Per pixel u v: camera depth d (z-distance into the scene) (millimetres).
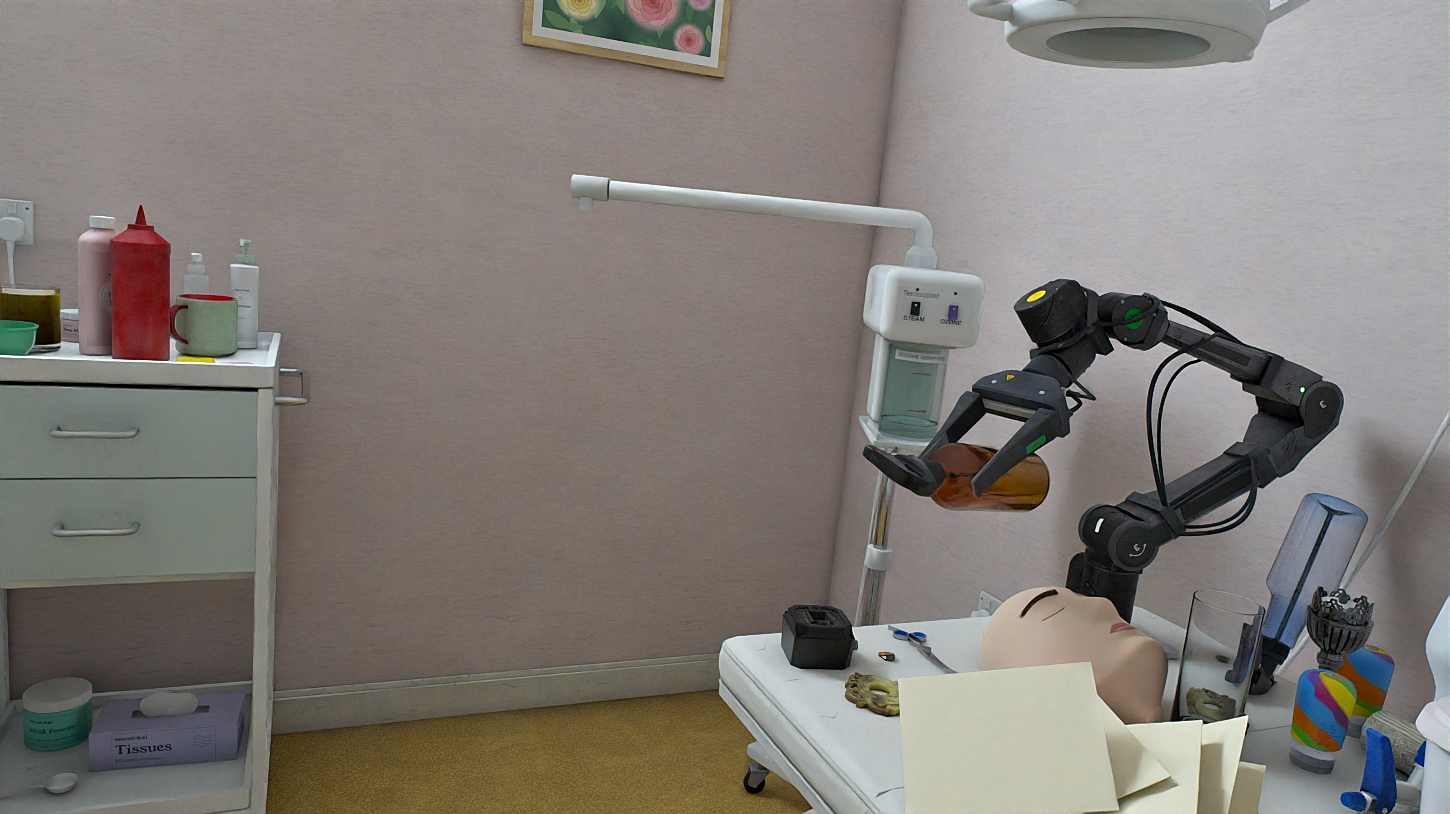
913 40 2178
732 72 2097
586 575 2194
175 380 1409
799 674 1033
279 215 1809
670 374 2178
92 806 1486
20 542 1375
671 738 2120
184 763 1653
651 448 2195
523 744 2036
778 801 1921
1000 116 1897
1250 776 802
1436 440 1120
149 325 1479
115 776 1601
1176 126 1511
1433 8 1168
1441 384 1150
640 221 2082
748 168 2154
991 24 1929
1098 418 1645
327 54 1788
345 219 1855
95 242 1483
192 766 1650
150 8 1670
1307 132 1312
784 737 960
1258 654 1082
